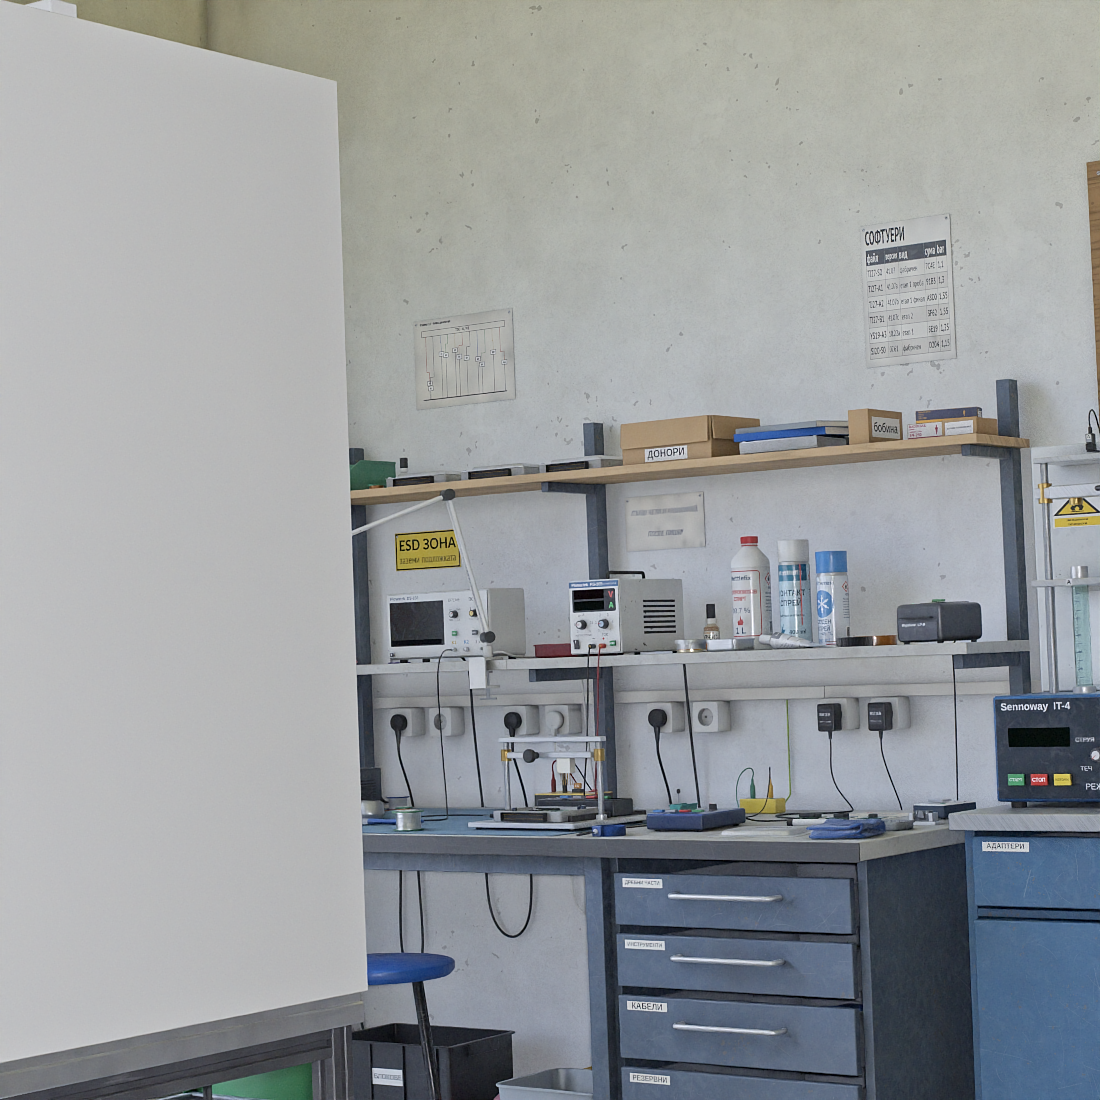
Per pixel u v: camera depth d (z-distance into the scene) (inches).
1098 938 168.14
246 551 103.04
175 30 248.56
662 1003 183.37
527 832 192.82
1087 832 186.31
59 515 94.78
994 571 199.19
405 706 234.75
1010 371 198.53
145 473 98.59
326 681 106.61
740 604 205.53
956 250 201.51
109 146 97.94
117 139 98.32
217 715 101.12
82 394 96.08
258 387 104.18
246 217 104.14
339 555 107.75
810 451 198.09
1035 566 197.05
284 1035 103.60
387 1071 219.40
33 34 94.99
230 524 102.36
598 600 206.60
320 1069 107.06
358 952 107.30
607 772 218.82
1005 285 198.86
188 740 99.70
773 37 212.10
